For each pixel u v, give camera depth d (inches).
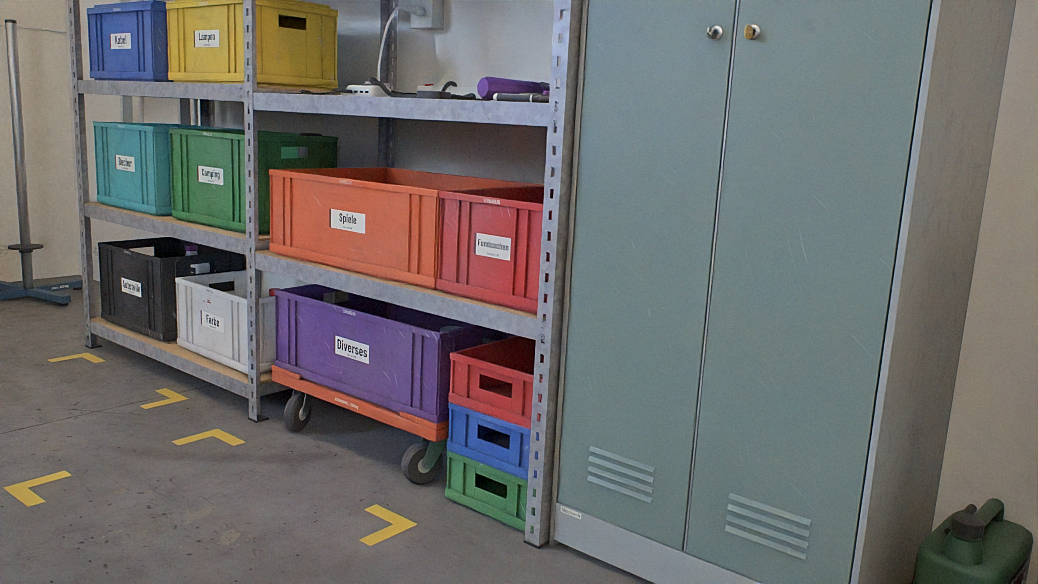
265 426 90.06
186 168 96.72
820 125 50.27
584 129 60.92
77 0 107.29
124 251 107.88
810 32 49.98
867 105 48.46
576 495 65.55
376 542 66.90
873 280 49.44
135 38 100.21
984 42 54.51
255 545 65.65
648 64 57.01
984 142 59.41
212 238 92.16
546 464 66.25
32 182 152.64
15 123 135.19
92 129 150.95
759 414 55.03
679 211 56.90
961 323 63.55
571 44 59.90
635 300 59.96
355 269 78.85
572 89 60.86
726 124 54.10
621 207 59.75
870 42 47.94
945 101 49.44
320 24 93.34
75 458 79.73
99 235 154.30
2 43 145.31
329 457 82.90
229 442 85.15
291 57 91.21
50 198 155.46
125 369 106.61
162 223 98.56
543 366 64.68
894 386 51.15
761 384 54.68
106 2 142.18
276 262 85.19
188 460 80.55
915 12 46.28
